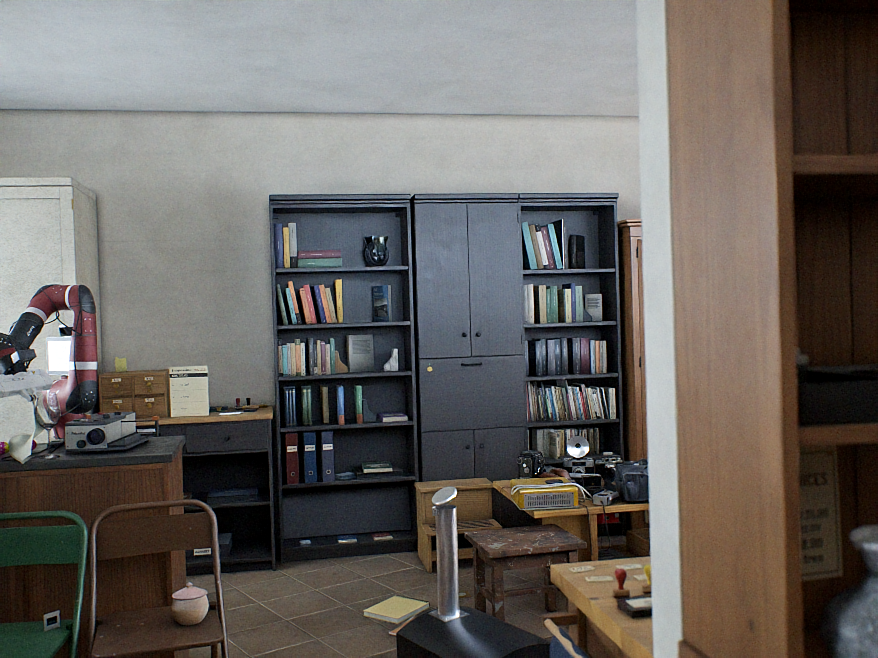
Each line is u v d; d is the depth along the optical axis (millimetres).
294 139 5222
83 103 4844
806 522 1310
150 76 4348
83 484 3015
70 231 4413
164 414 4764
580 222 5520
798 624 1022
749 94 1059
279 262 4941
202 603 2683
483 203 5106
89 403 3505
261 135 5187
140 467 3045
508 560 3696
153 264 5082
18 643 2566
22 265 4381
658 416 1339
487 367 5119
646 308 1370
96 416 3281
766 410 1045
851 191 1208
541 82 4692
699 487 1217
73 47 3853
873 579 1060
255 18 3550
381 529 5246
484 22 3686
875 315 1329
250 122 5175
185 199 5111
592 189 5563
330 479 4991
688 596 1260
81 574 2731
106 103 4859
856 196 1269
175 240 5103
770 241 1025
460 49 4056
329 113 5258
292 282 5198
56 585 3002
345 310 5257
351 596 4314
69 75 4287
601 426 5557
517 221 5144
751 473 1082
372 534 5163
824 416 1045
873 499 1331
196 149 5120
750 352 1076
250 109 5102
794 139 1304
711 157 1154
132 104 4899
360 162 5294
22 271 4381
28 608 2986
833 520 1318
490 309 5119
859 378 1137
